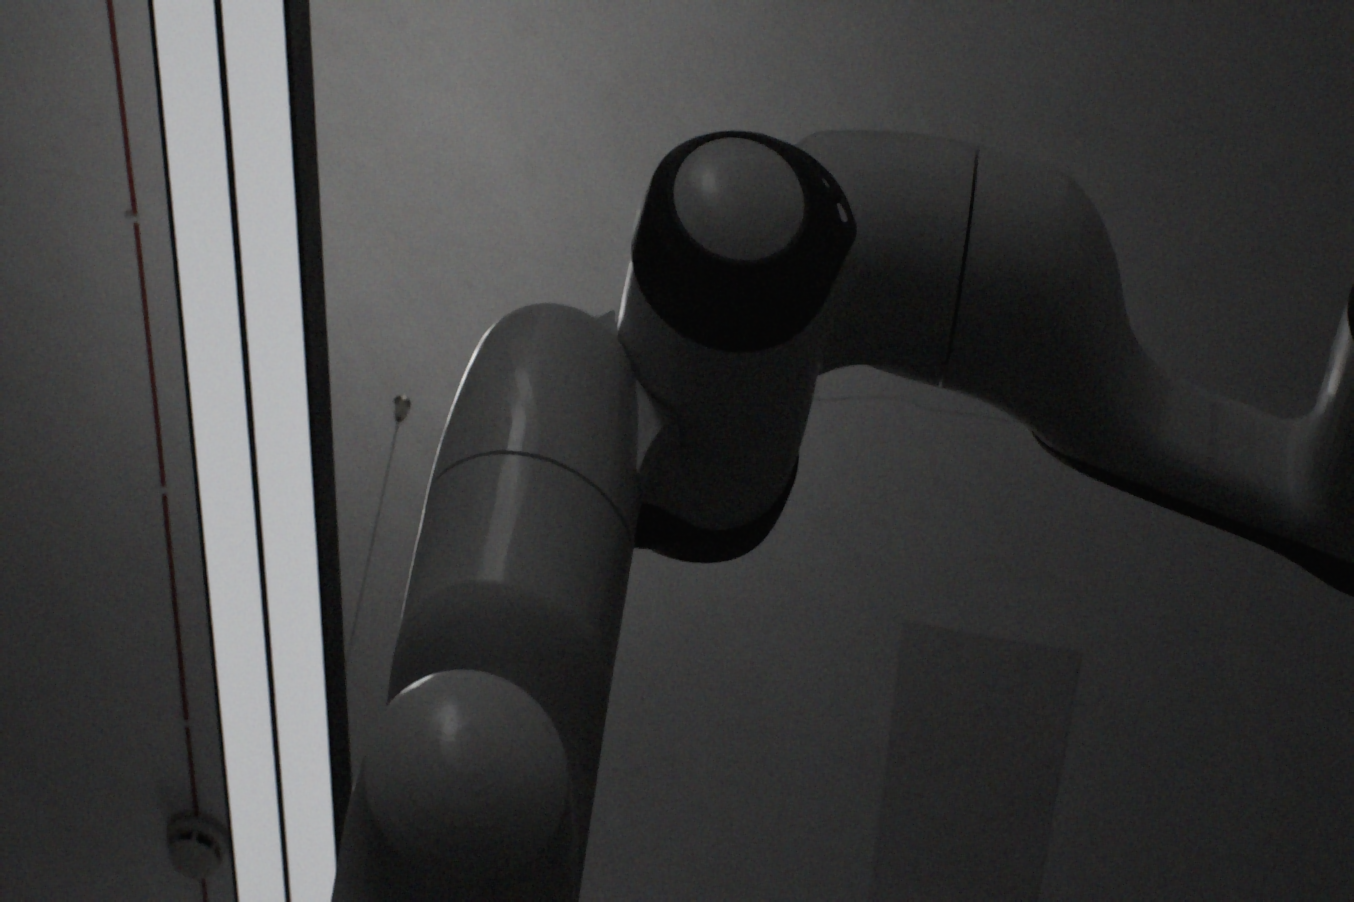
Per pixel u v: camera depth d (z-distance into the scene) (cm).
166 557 469.6
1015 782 471.5
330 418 346.3
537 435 165.6
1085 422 181.7
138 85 409.1
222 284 325.4
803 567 448.5
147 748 500.8
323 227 420.3
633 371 172.8
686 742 478.1
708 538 178.5
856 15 382.8
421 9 393.2
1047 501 431.9
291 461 341.3
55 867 526.1
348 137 409.1
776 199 168.1
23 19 404.9
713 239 166.9
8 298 439.0
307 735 372.0
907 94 389.5
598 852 499.4
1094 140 389.5
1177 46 378.0
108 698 494.0
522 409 166.5
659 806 489.3
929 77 387.2
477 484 164.4
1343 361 179.3
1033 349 177.4
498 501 163.4
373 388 438.9
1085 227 178.3
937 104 389.8
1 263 434.7
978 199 176.9
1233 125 384.5
